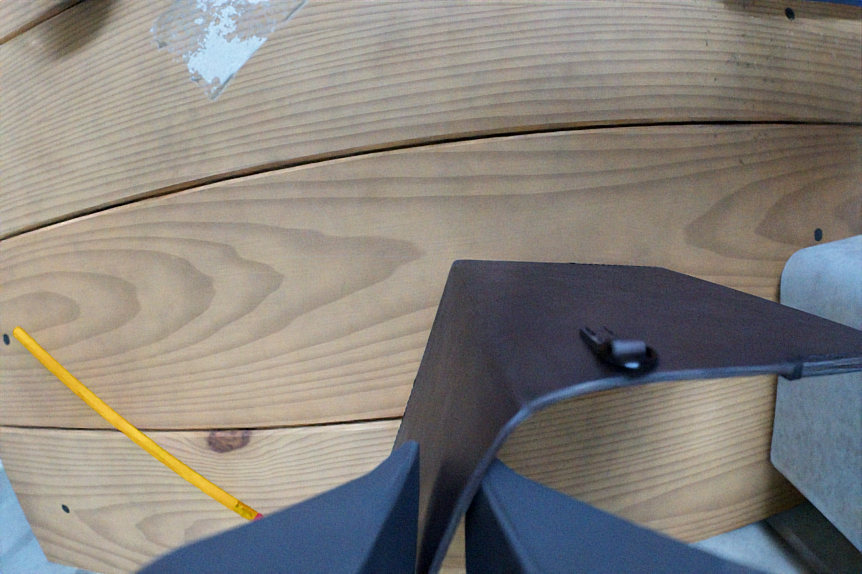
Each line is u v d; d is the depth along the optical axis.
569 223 0.198
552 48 0.185
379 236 0.202
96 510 0.238
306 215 0.202
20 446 0.234
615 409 0.211
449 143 0.196
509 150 0.194
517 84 0.189
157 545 0.239
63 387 0.223
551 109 0.190
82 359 0.219
